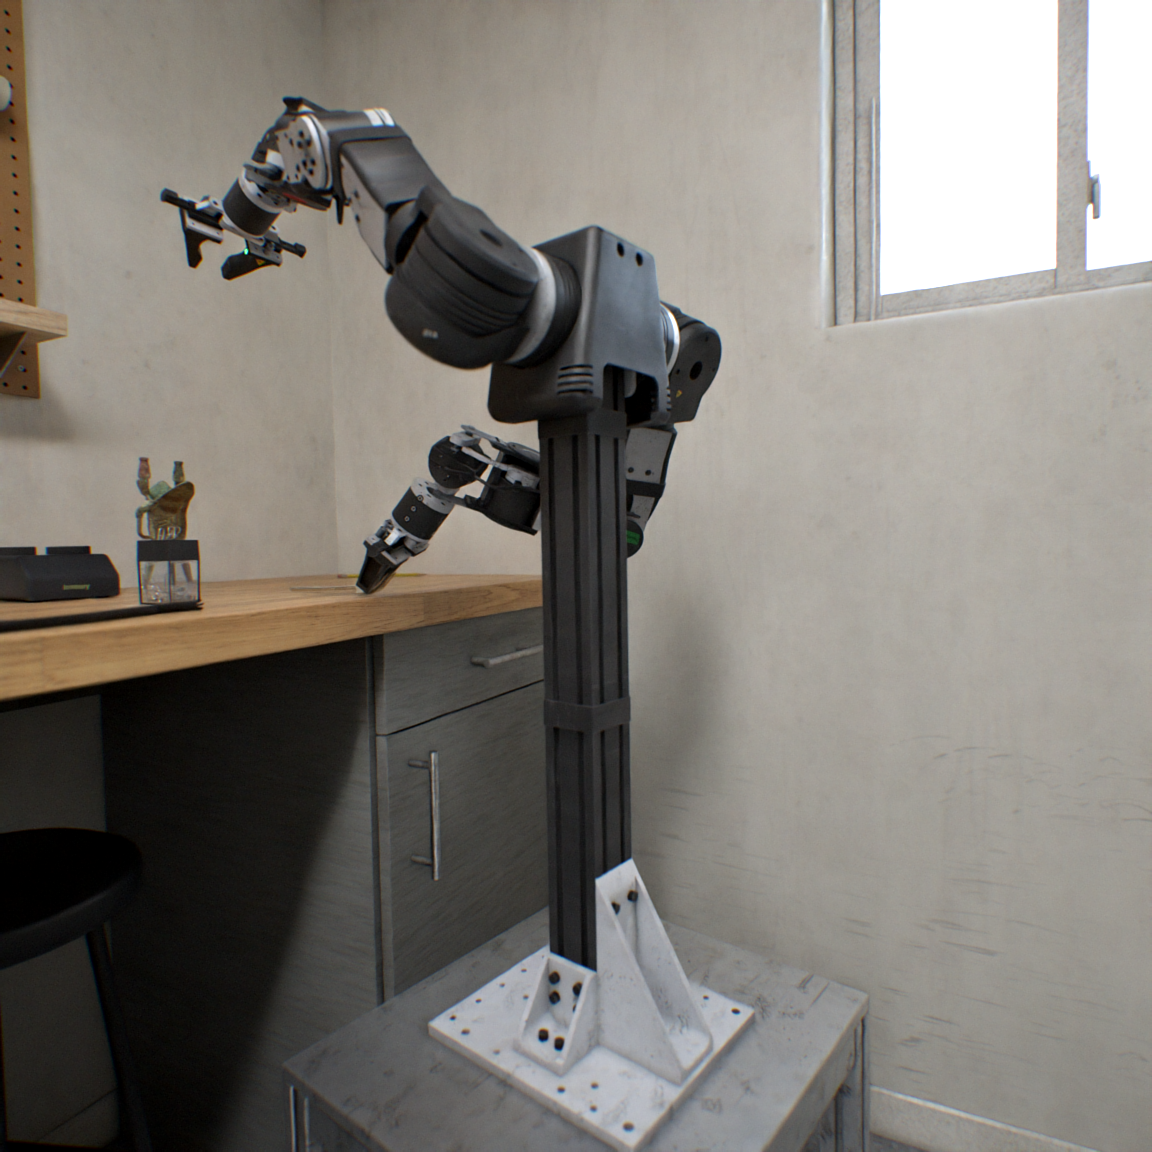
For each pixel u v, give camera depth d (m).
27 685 0.558
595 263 0.652
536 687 1.292
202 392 1.383
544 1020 0.733
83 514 1.194
